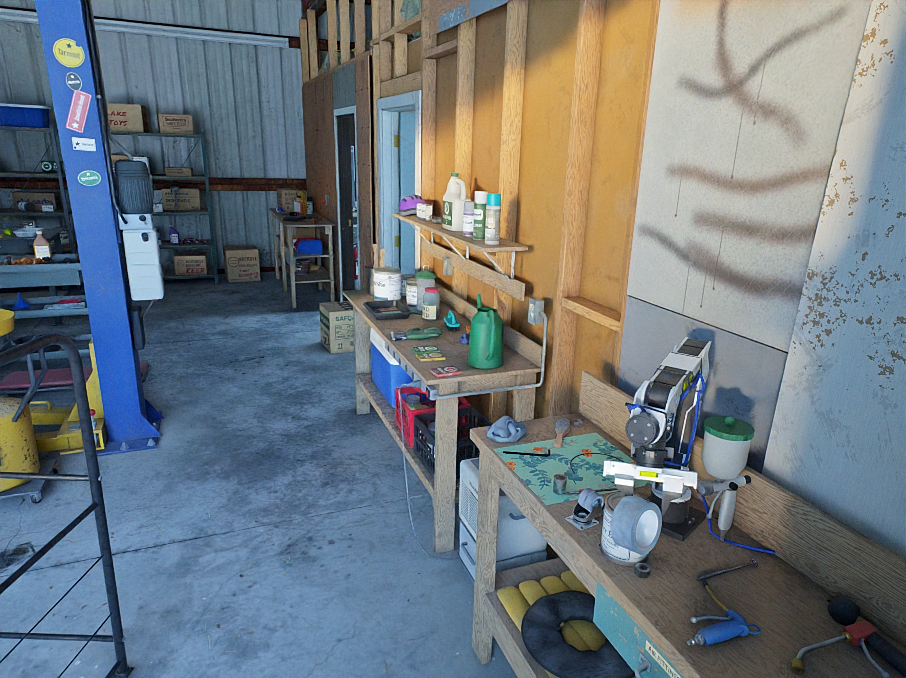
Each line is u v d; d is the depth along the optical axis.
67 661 2.255
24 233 5.876
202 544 2.895
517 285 2.890
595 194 2.444
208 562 2.774
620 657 1.858
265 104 8.318
